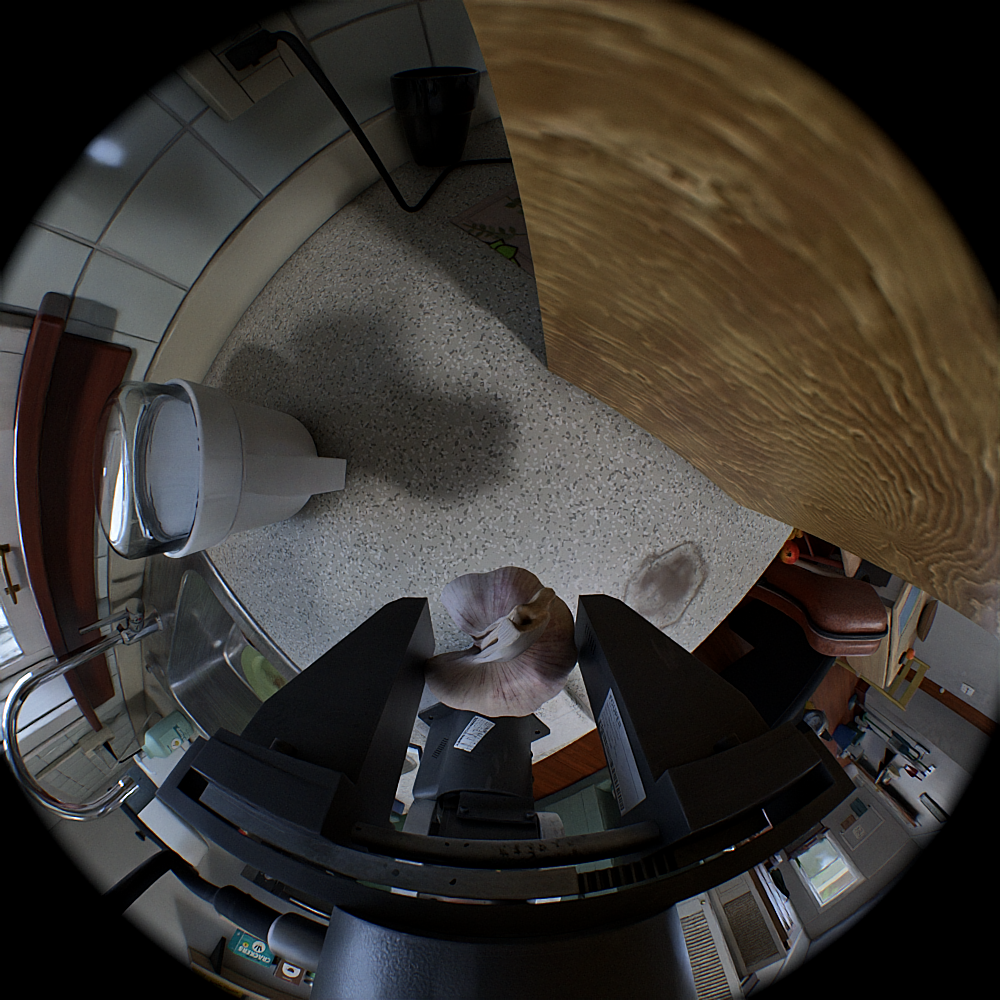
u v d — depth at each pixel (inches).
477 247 7.09
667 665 2.50
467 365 7.72
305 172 4.29
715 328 2.29
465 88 2.67
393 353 7.75
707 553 8.07
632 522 8.08
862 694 41.53
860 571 29.00
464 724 7.31
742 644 45.57
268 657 9.58
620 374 5.20
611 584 8.37
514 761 5.95
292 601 9.12
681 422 5.47
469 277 7.28
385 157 5.59
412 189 6.67
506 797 4.86
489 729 6.90
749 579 8.10
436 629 8.88
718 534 7.96
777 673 26.47
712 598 8.27
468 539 8.40
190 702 12.64
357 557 8.69
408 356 7.75
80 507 4.29
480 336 7.57
